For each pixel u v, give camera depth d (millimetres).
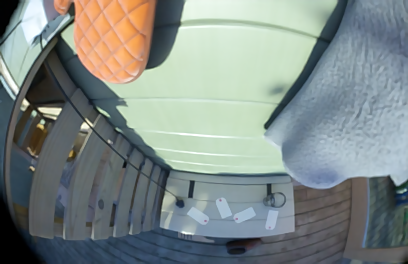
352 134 73
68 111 179
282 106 248
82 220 149
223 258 676
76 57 146
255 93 225
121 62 113
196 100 252
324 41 132
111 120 340
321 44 134
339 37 81
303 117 142
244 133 339
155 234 770
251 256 684
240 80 205
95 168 264
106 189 293
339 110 89
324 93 114
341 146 84
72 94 192
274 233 517
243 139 366
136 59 116
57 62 124
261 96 230
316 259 530
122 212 339
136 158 500
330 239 637
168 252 674
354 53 67
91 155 256
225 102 251
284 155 171
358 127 67
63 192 229
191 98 251
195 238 760
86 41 81
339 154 86
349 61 75
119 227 291
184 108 272
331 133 93
